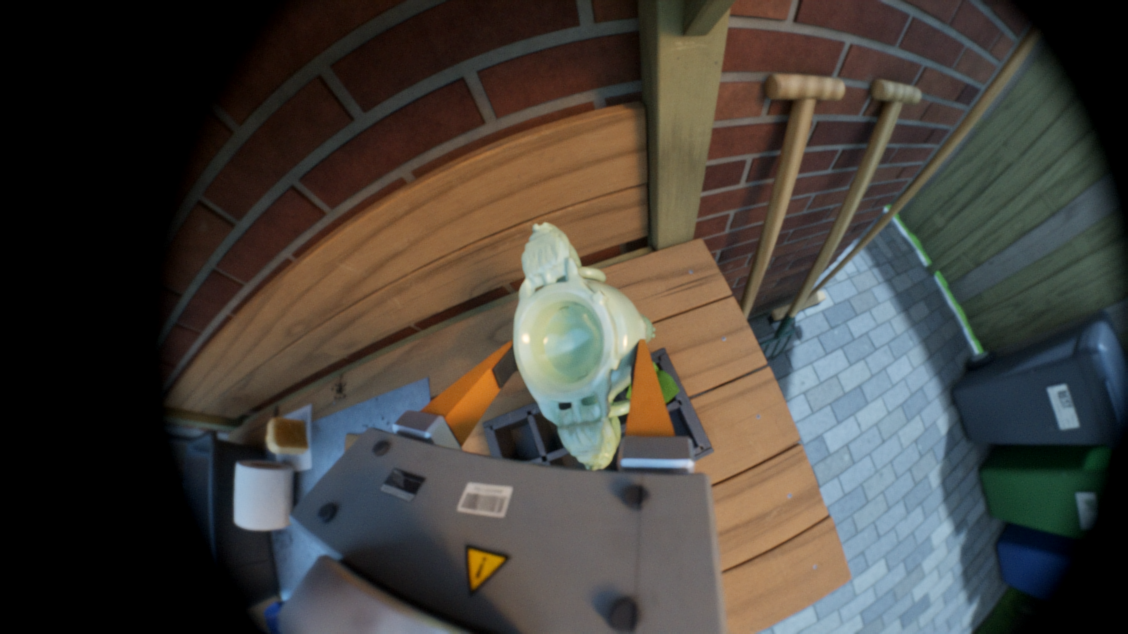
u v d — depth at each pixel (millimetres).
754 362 324
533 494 57
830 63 224
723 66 219
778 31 187
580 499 57
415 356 342
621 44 178
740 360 326
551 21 143
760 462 288
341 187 171
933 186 1124
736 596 220
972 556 673
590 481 61
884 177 496
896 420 1042
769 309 1266
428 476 58
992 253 895
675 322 348
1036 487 487
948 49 183
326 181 157
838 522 898
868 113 306
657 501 56
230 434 267
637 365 123
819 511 250
